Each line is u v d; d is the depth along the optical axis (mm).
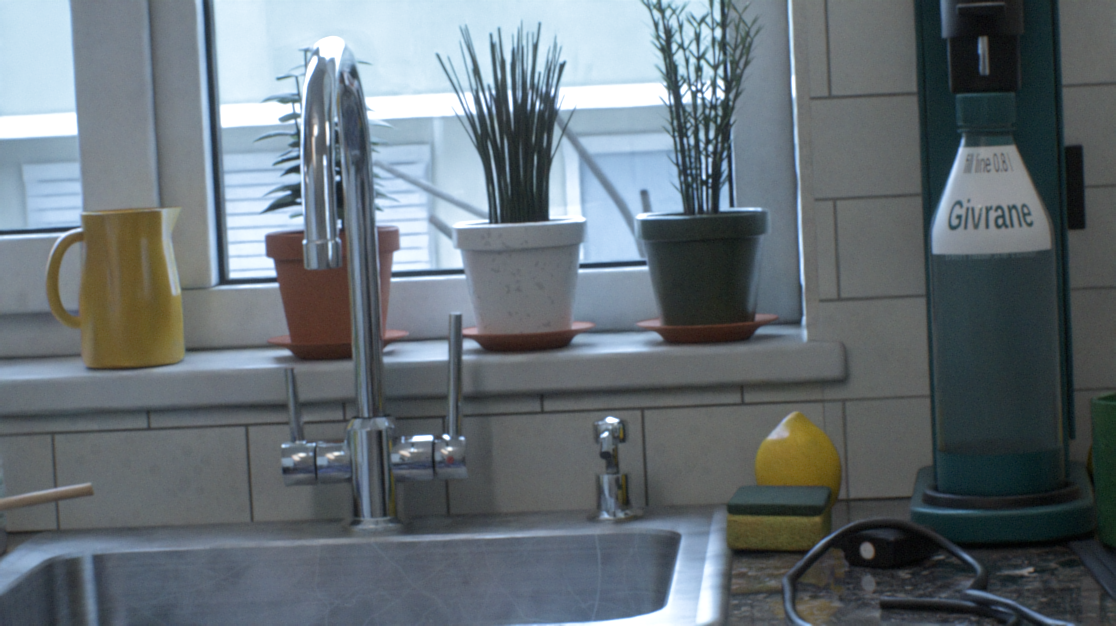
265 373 2286
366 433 2209
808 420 2149
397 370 2278
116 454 2312
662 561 2153
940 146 2133
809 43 2246
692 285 2283
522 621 2177
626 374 2264
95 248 2323
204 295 2457
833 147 2251
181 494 2310
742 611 1823
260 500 2306
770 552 2042
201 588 2196
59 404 2300
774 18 2403
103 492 2315
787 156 2411
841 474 2146
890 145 2247
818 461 2127
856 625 1758
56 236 2443
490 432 2288
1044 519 1997
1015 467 2015
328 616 2189
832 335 2262
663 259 2290
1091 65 2231
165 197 2453
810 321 2270
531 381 2270
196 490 2309
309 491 2302
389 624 2185
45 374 2314
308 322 2313
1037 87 2120
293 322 2324
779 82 2407
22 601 2082
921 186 2139
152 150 2432
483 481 2291
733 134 2414
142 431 2309
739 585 1916
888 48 2242
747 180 2415
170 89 2446
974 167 2021
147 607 2200
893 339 2258
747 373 2257
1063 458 2049
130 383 2295
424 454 2212
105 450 2312
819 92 2248
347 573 2187
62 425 2314
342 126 2194
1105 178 2236
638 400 2277
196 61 2443
